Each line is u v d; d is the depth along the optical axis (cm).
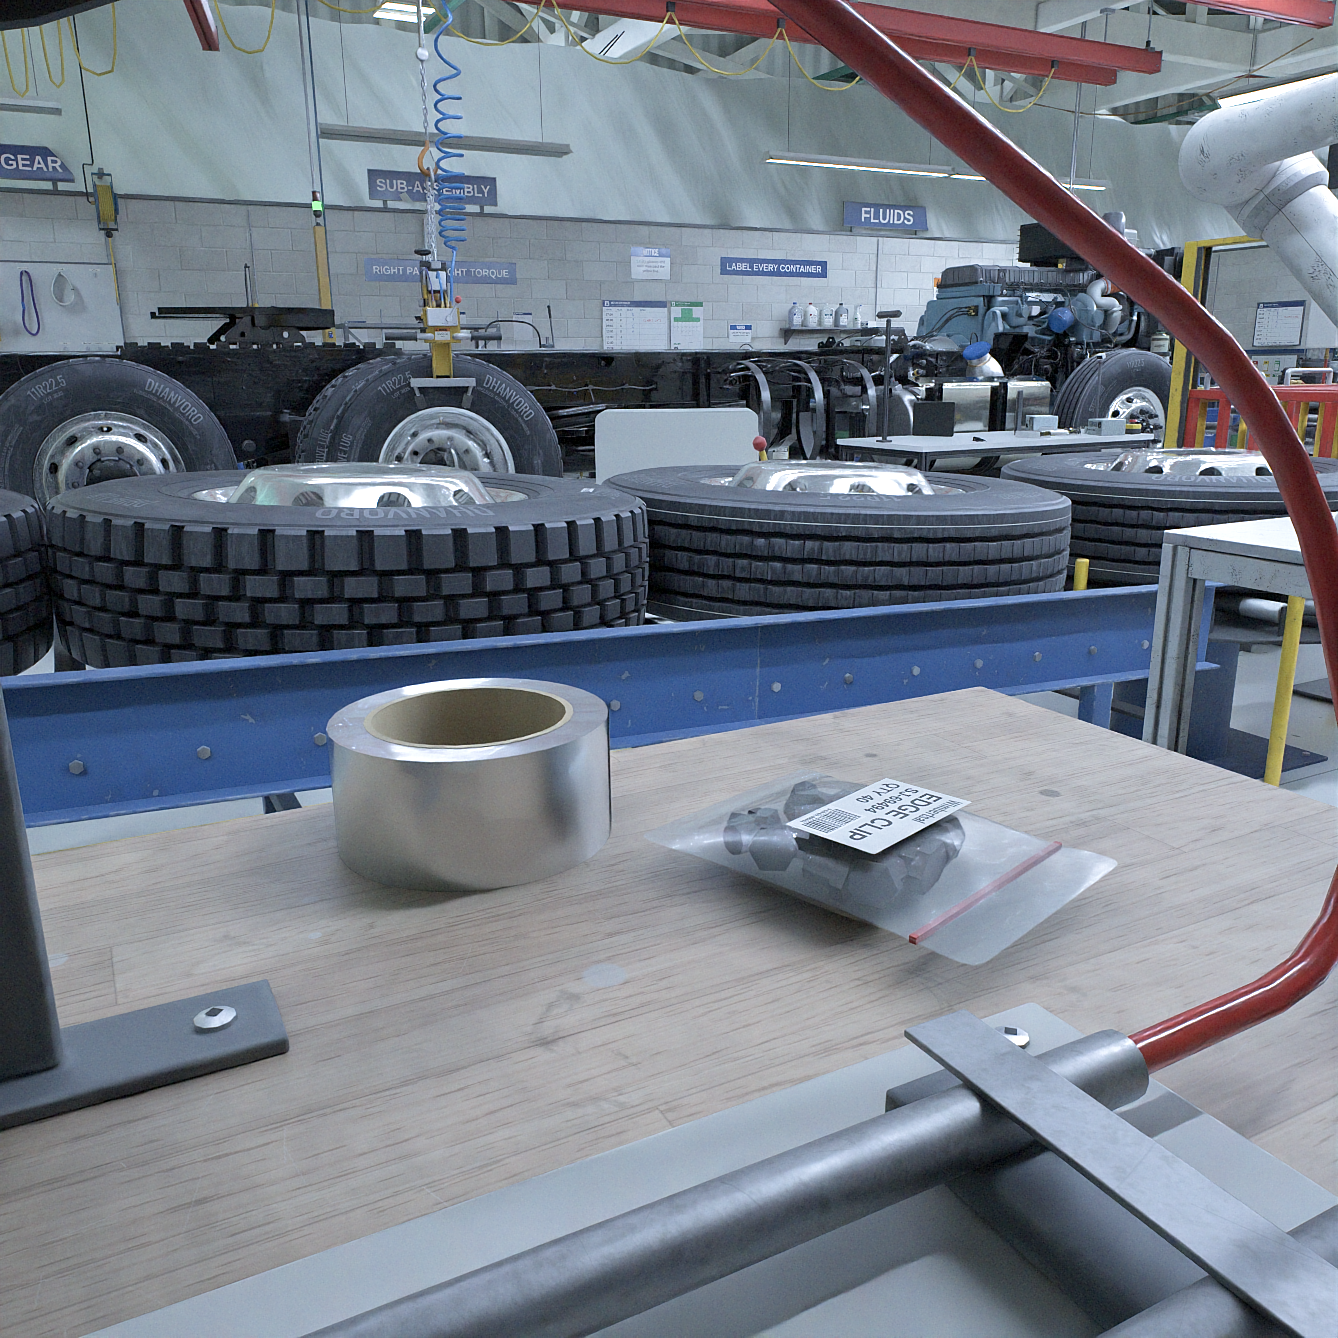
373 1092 29.7
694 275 1294.7
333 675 157.8
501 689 48.5
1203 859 43.0
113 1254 24.3
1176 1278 20.5
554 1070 30.5
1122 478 279.6
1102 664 231.0
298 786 155.7
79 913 39.6
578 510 184.3
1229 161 141.9
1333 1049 31.1
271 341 551.3
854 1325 20.9
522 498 214.5
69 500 180.4
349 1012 33.4
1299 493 29.7
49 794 144.2
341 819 42.8
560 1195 24.2
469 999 34.0
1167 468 296.6
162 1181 26.5
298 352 552.1
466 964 36.0
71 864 43.6
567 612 180.2
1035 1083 23.5
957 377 678.0
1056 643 223.4
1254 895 40.0
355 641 162.7
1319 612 30.3
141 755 148.3
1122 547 278.0
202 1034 31.4
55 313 1008.4
